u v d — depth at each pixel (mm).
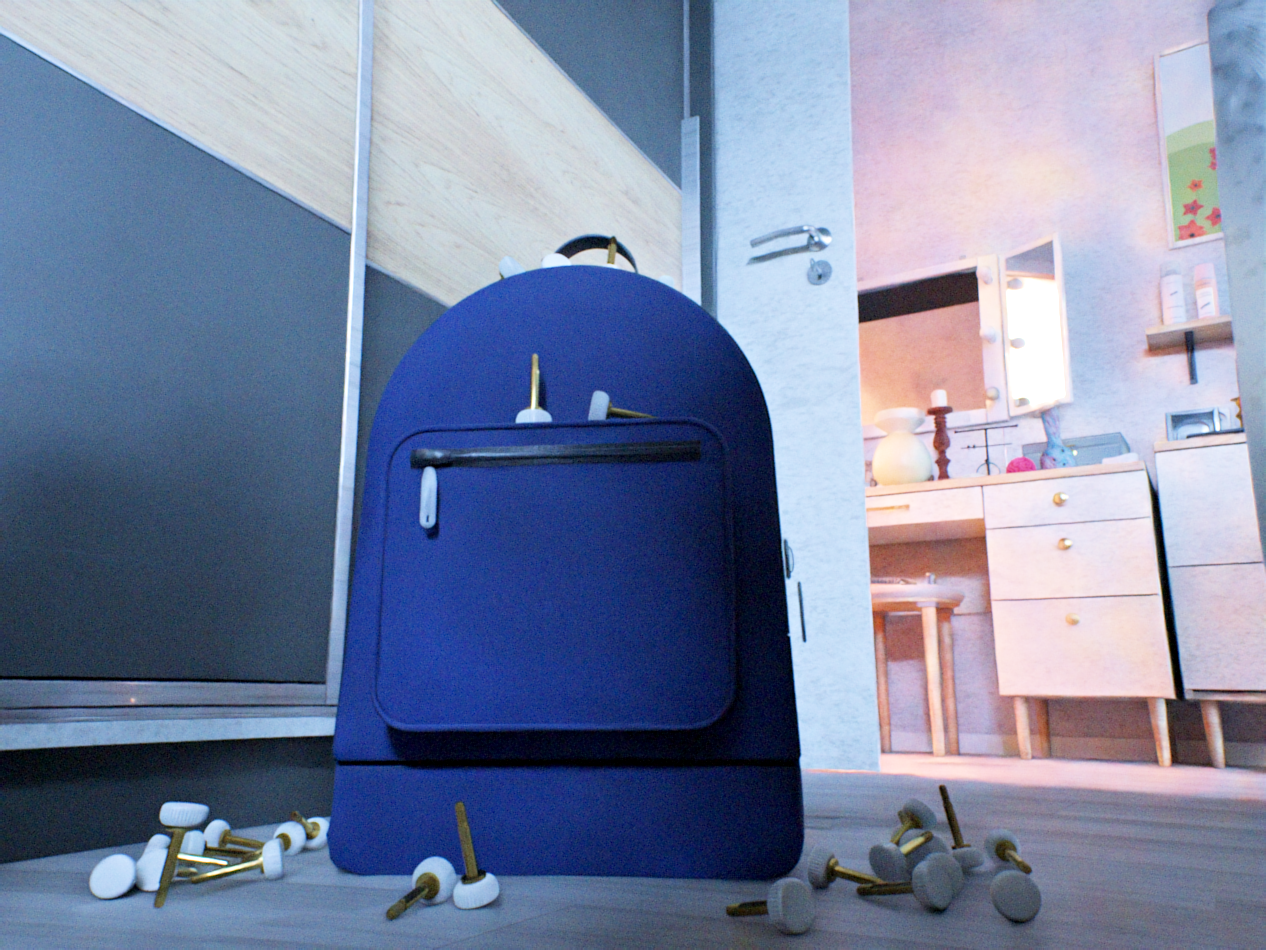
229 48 1073
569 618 659
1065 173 3418
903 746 3302
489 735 688
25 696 826
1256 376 1122
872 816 1087
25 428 848
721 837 660
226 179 1048
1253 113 1162
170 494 951
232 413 1020
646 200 1979
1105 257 3310
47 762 856
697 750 670
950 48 3687
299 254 1120
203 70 1041
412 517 690
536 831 674
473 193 1480
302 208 1132
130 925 550
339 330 1159
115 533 902
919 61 3732
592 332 737
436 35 1445
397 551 686
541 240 1628
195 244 1006
